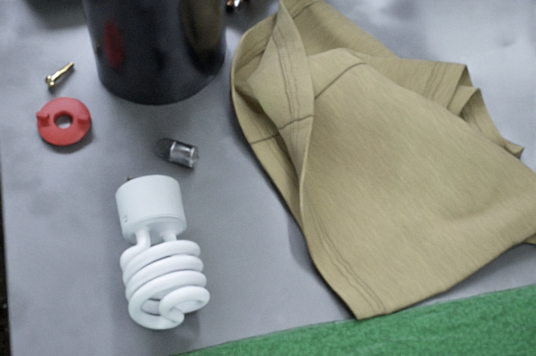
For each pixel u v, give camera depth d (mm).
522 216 1074
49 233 1102
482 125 1115
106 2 1027
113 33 1062
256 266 1087
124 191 1066
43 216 1108
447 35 1169
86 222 1105
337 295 1076
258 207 1108
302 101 1102
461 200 1089
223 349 1055
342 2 1185
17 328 1070
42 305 1077
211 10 1066
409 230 1089
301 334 1059
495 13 1177
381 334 1056
